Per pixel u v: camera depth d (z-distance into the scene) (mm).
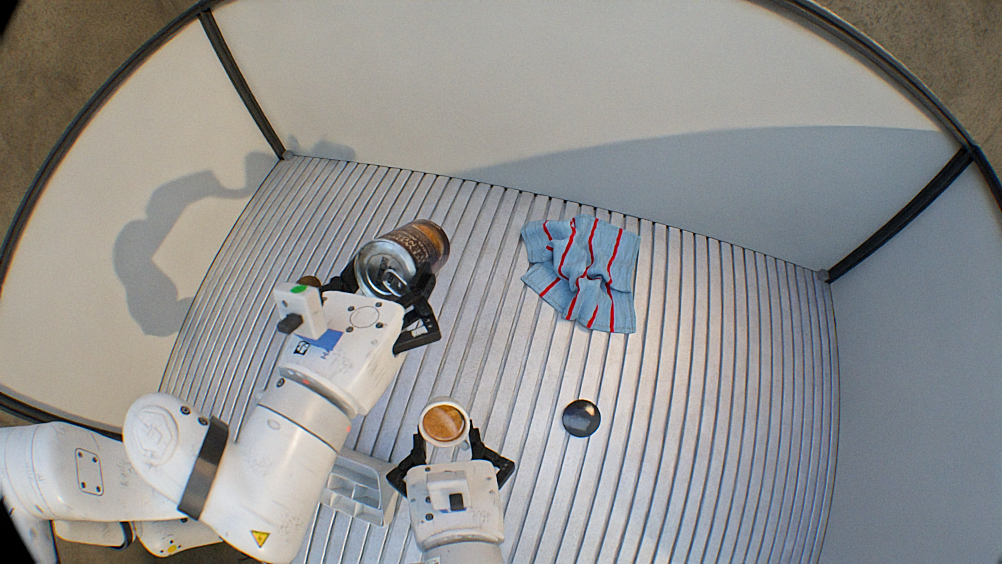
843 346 625
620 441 580
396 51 562
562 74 542
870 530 289
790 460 526
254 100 729
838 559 324
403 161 872
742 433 576
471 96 635
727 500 503
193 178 622
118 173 377
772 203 630
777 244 733
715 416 602
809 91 384
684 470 544
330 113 753
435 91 640
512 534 495
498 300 720
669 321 697
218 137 668
